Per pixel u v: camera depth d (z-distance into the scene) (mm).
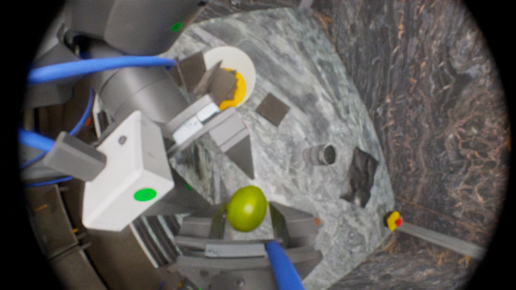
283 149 508
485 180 204
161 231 383
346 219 537
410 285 305
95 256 803
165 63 60
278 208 146
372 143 600
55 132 806
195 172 448
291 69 545
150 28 54
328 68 586
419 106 369
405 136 465
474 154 230
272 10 565
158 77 89
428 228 430
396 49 357
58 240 599
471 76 186
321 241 508
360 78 562
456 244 282
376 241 567
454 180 305
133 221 360
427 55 275
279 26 558
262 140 497
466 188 265
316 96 555
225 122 102
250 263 76
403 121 452
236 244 88
